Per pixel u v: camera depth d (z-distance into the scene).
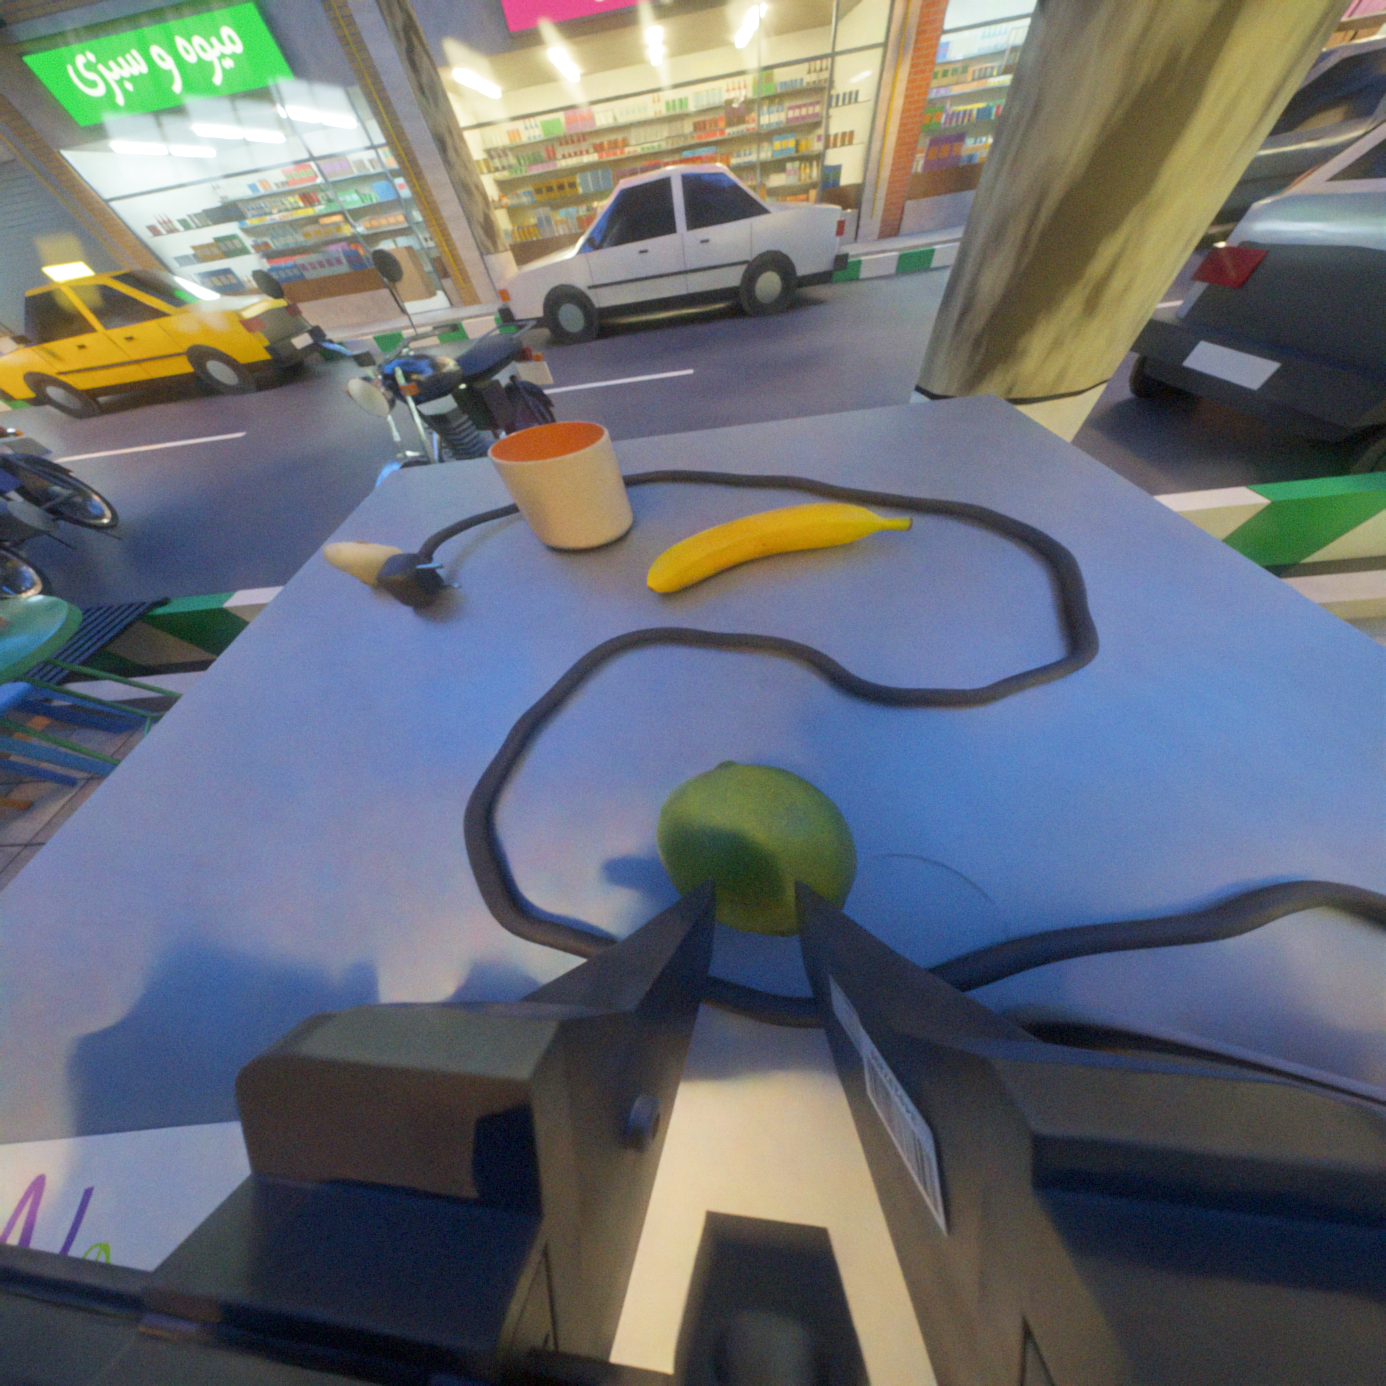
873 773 0.187
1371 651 0.197
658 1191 0.117
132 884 0.195
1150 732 0.185
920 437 0.388
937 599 0.252
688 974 0.080
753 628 0.254
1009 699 0.203
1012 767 0.182
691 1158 0.120
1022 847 0.162
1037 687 0.205
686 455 0.421
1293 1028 0.123
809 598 0.266
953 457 0.357
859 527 0.277
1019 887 0.153
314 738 0.239
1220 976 0.132
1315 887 0.136
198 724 0.257
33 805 1.558
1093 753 0.182
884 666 0.224
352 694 0.258
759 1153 0.120
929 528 0.298
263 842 0.201
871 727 0.202
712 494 0.365
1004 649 0.222
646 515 0.355
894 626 0.242
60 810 1.528
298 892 0.183
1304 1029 0.123
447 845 0.189
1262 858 0.150
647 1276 0.108
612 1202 0.050
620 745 0.212
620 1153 0.052
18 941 0.184
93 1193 0.130
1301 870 0.147
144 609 2.092
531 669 0.254
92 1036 0.157
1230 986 0.130
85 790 1.575
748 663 0.237
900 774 0.186
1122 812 0.165
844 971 0.069
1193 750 0.177
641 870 0.172
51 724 1.835
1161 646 0.212
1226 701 0.190
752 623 0.257
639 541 0.331
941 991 0.060
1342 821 0.155
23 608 1.086
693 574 0.270
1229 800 0.164
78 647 1.943
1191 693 0.194
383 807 0.205
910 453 0.370
